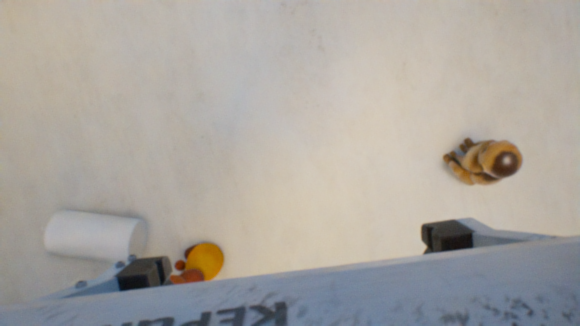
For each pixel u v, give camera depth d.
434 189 0.609
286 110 0.593
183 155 0.604
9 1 0.572
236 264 0.629
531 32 0.574
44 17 0.575
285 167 0.605
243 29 0.576
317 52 0.580
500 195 0.610
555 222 0.615
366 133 0.597
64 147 0.603
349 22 0.574
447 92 0.587
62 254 0.566
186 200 0.614
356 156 0.602
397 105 0.591
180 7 0.572
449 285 0.053
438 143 0.598
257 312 0.053
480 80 0.584
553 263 0.056
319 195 0.611
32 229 0.623
